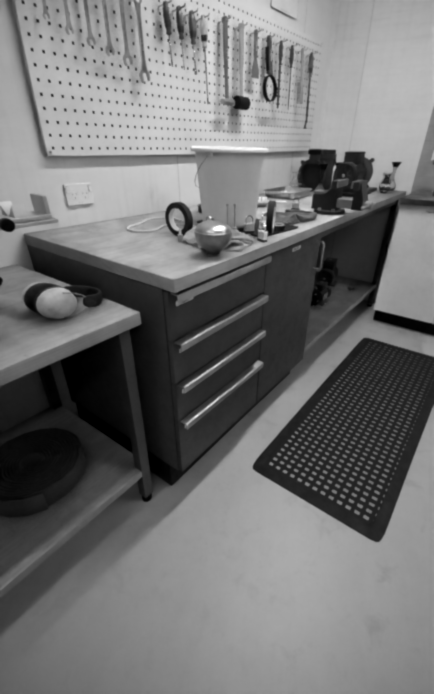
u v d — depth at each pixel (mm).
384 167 2685
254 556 1200
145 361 1161
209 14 1538
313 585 1129
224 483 1445
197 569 1161
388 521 1320
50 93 1212
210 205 1393
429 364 2254
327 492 1410
